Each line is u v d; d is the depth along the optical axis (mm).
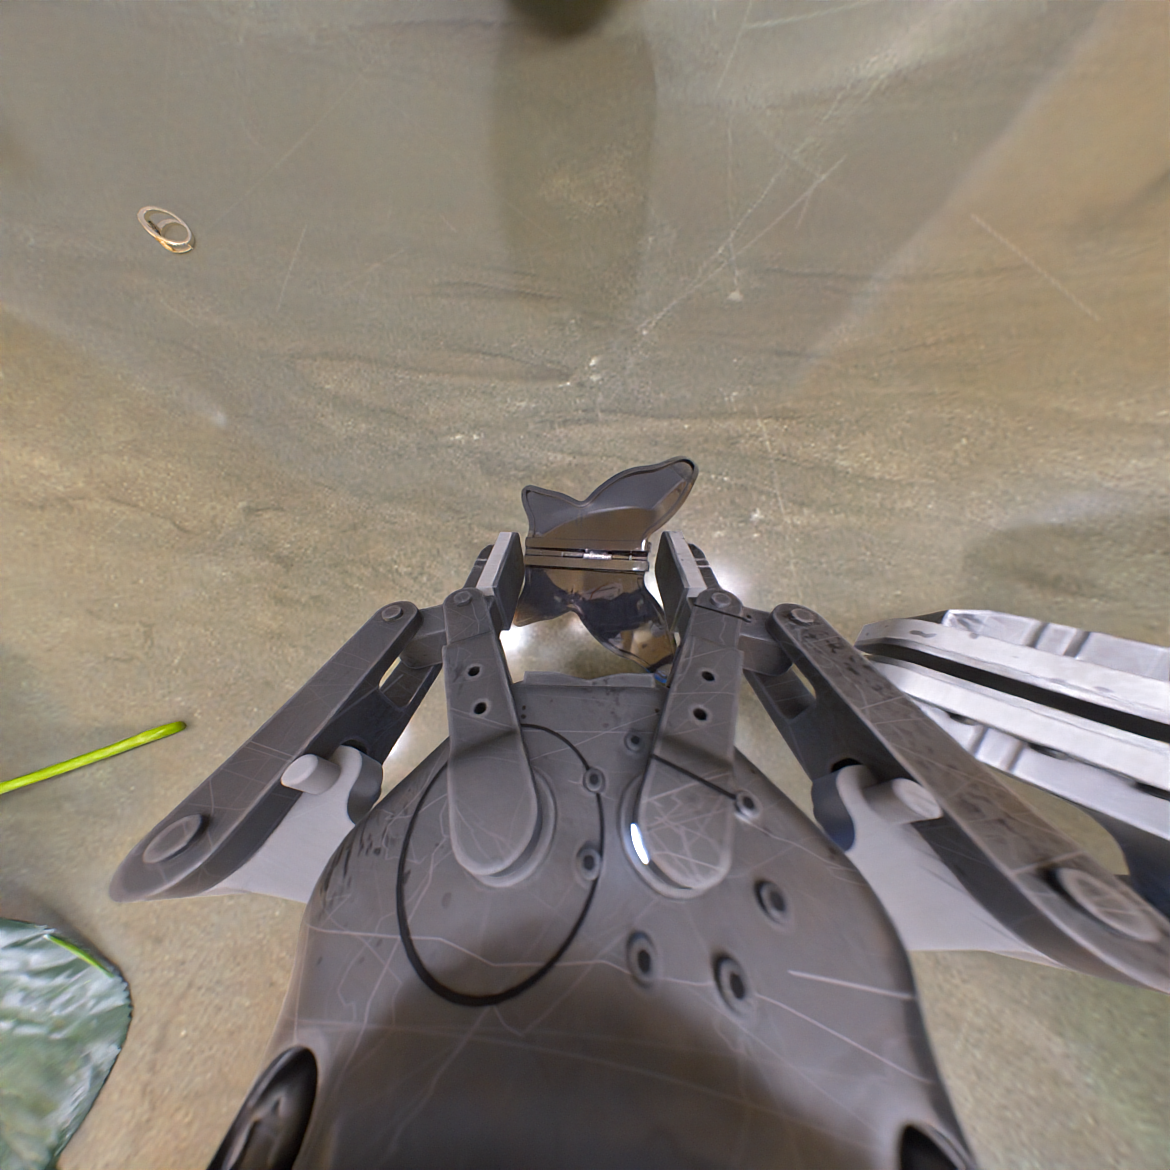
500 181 210
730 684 56
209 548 204
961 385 182
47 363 218
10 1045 174
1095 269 182
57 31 231
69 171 226
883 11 199
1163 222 182
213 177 221
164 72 227
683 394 192
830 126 197
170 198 222
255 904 185
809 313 190
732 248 196
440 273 208
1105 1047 158
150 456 211
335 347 209
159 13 229
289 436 207
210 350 214
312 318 211
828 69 200
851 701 58
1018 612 171
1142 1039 157
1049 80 191
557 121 209
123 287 220
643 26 209
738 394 189
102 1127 182
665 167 203
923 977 162
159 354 215
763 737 174
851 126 196
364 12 222
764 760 173
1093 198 185
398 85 218
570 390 197
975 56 194
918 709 57
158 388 214
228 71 225
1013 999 160
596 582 104
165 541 206
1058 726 56
